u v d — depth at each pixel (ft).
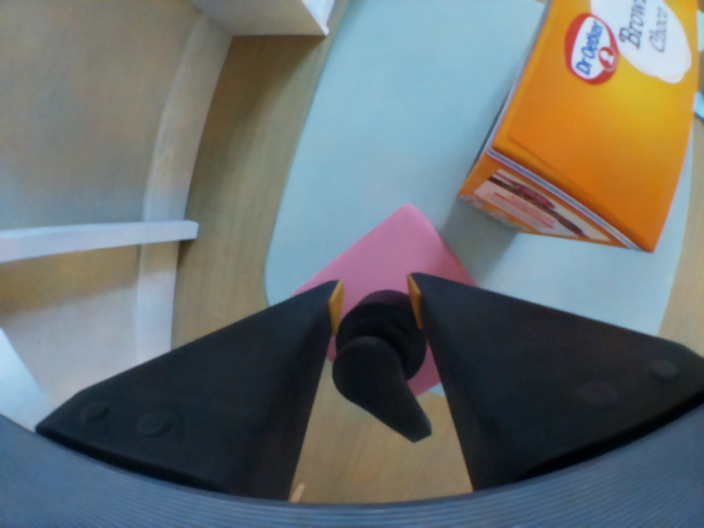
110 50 1.447
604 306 0.741
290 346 0.187
